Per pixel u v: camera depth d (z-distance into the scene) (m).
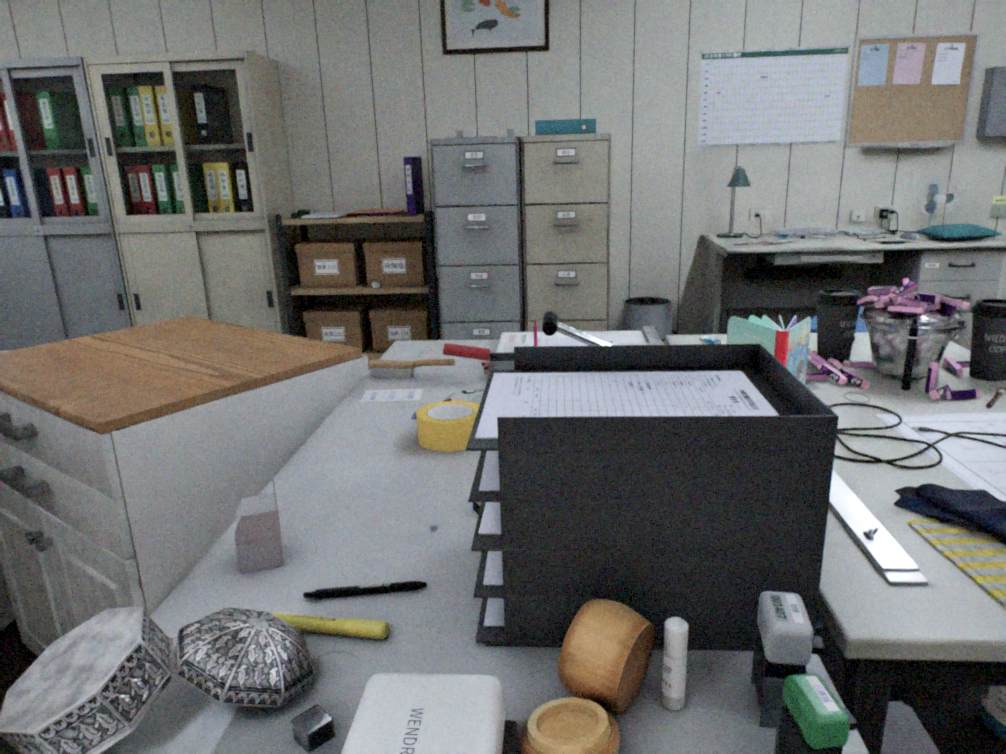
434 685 0.554
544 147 3.624
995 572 0.791
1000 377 1.435
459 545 0.907
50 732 0.545
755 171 4.174
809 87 4.022
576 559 0.681
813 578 0.670
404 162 3.931
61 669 0.599
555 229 3.740
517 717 0.624
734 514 0.656
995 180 4.101
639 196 4.259
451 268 3.837
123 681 0.573
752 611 0.684
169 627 0.762
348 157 4.306
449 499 1.031
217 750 0.599
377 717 0.524
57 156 4.407
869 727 0.759
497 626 0.736
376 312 4.199
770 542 0.662
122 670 0.574
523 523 0.673
